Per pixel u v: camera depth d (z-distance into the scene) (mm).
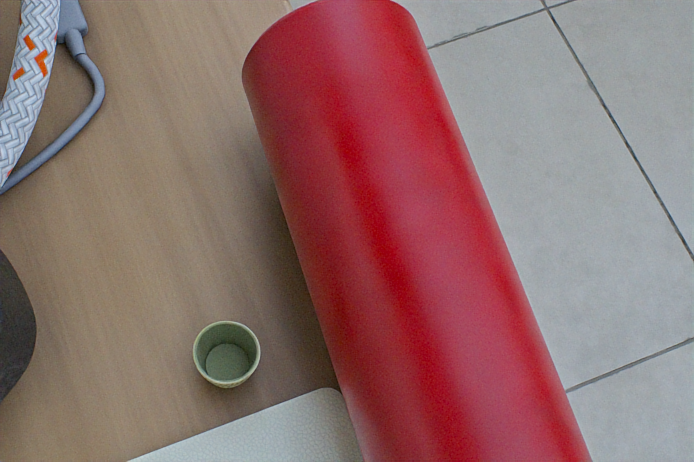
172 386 379
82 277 395
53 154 412
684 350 1250
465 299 332
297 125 364
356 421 340
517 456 313
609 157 1346
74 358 383
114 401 377
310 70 366
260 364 382
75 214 404
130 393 378
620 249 1299
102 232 402
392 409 327
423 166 350
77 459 369
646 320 1264
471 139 1355
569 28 1420
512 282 345
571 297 1275
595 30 1419
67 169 412
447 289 333
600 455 1202
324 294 350
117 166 412
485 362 324
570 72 1394
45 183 409
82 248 399
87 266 396
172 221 403
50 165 412
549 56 1403
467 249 341
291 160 364
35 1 393
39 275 395
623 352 1249
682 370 1240
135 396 378
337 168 352
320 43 368
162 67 429
